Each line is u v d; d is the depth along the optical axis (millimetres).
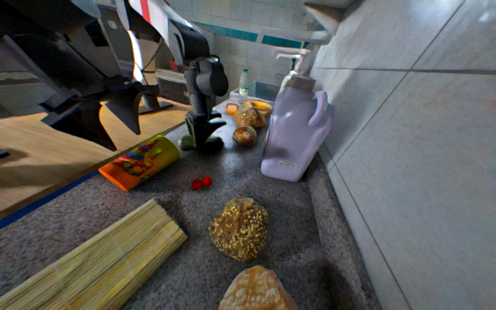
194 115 335
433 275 113
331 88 437
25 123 393
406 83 182
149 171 273
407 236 138
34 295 143
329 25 525
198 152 402
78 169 298
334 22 517
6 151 294
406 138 163
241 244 195
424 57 167
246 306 134
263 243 212
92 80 176
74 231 199
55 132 383
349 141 273
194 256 199
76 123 194
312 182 346
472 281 94
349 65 355
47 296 144
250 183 336
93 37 1918
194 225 234
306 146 279
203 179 299
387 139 189
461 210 107
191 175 325
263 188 330
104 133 209
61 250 180
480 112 111
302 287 191
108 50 2168
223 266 195
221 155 409
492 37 115
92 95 196
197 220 242
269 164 329
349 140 273
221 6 1682
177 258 194
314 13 514
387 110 201
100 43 2004
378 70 242
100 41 1993
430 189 129
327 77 502
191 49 271
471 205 103
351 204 224
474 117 113
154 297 161
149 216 225
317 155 378
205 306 162
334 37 542
